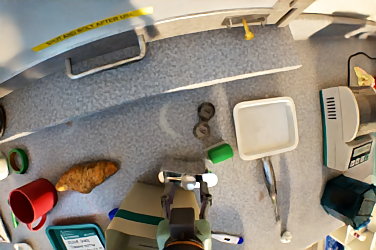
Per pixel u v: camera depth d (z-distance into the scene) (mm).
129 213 247
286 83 402
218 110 394
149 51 286
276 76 400
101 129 380
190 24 256
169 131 389
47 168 373
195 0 289
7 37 266
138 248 273
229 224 401
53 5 272
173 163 353
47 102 277
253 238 406
